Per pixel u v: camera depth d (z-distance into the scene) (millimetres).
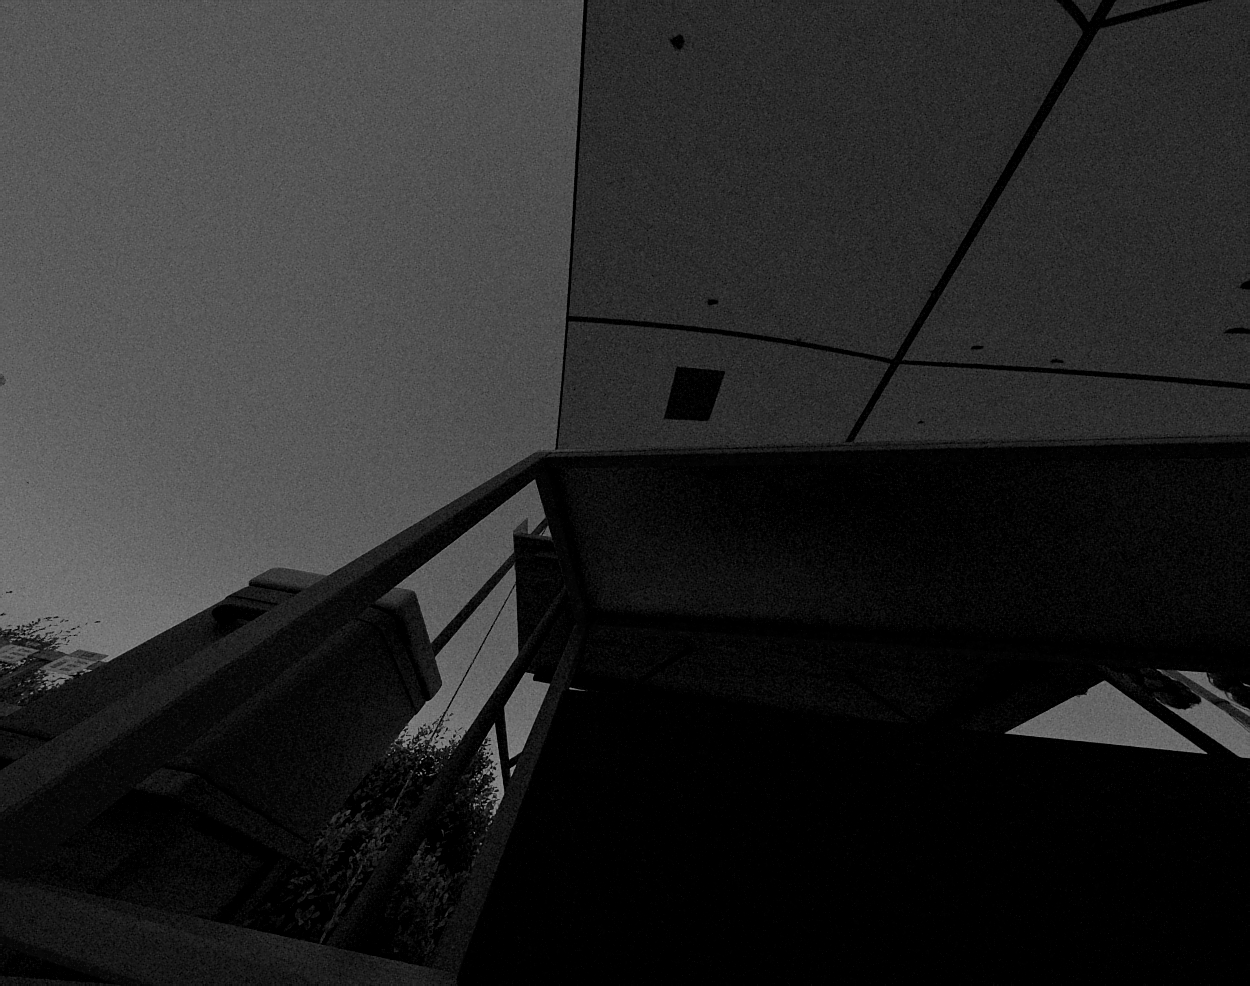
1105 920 100
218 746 392
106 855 324
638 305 1468
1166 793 127
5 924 78
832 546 482
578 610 609
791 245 1385
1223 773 131
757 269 1425
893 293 1620
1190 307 1319
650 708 171
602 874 116
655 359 1604
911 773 138
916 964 95
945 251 1577
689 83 1102
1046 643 524
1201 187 1209
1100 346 1474
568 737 160
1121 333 1429
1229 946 95
